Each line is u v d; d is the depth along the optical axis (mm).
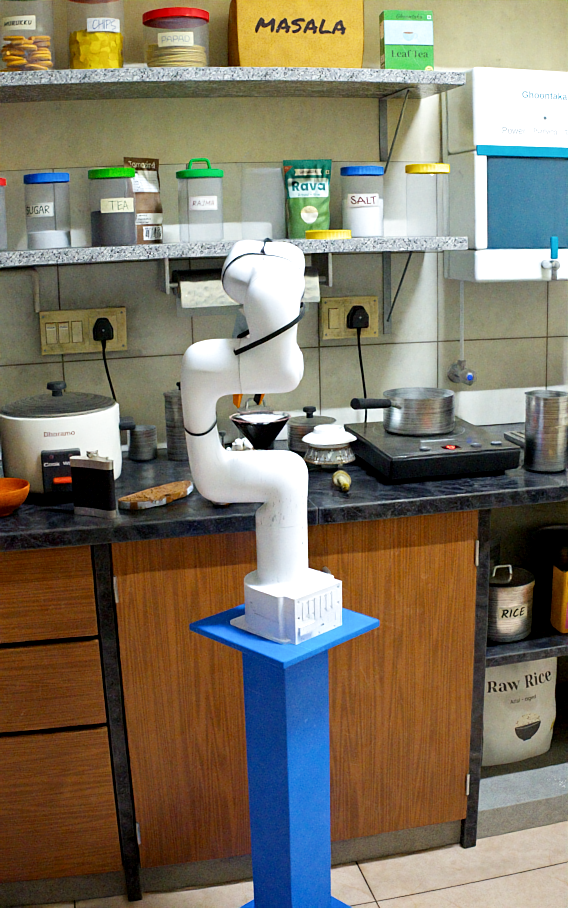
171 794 1918
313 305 2360
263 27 1983
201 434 1462
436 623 1969
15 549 1724
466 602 1975
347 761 1991
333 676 1942
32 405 1914
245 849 1982
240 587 1859
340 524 1879
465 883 1998
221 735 1915
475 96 2142
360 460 2186
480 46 2328
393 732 2000
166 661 1857
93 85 1938
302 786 1619
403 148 2339
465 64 2330
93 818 1891
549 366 2531
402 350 2433
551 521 2637
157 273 2262
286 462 1522
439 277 2416
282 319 1374
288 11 1984
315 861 1674
